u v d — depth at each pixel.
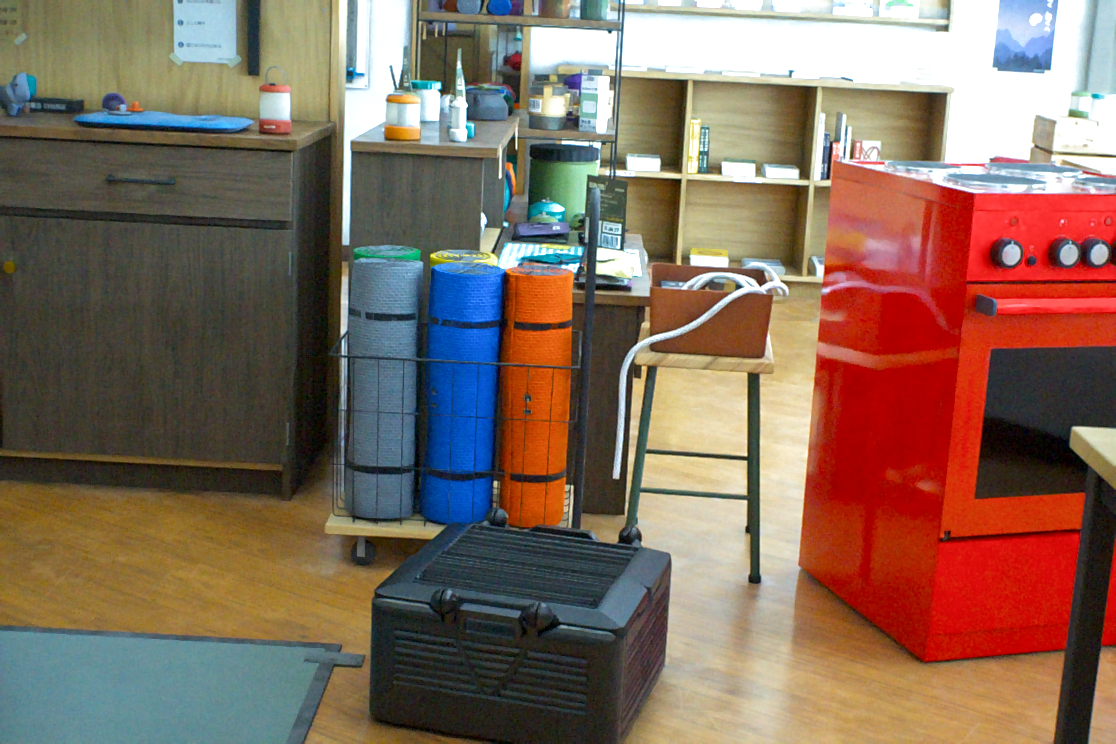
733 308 3.075
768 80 6.151
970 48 6.456
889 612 2.921
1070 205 2.685
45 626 2.790
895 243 2.869
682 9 6.213
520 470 3.115
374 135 3.510
